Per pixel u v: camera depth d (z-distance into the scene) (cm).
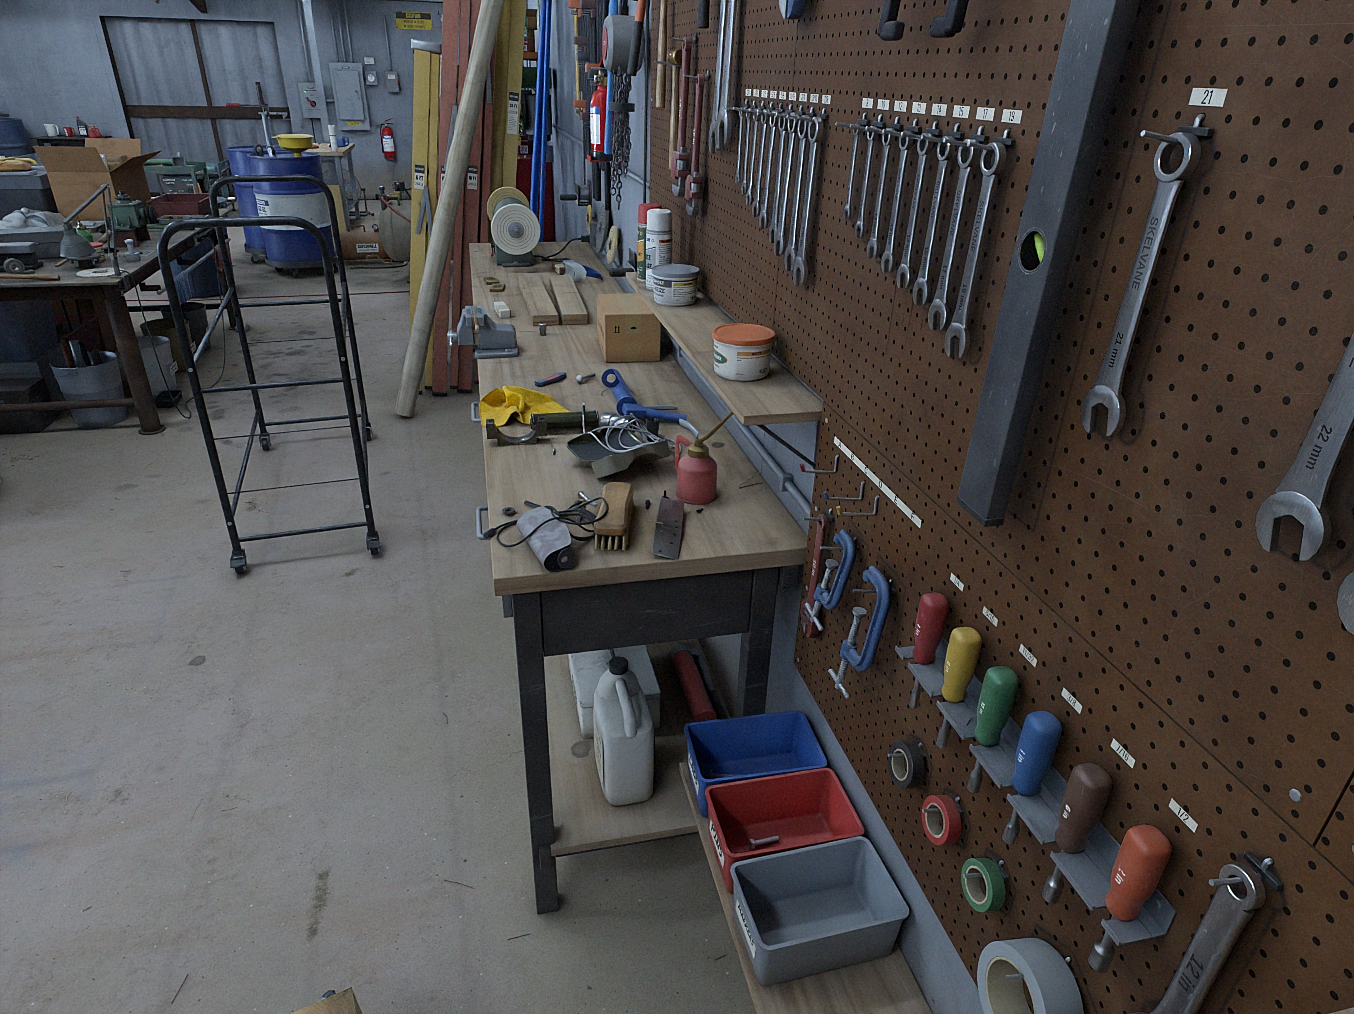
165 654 270.0
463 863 201.9
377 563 322.2
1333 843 59.4
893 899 133.5
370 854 203.6
